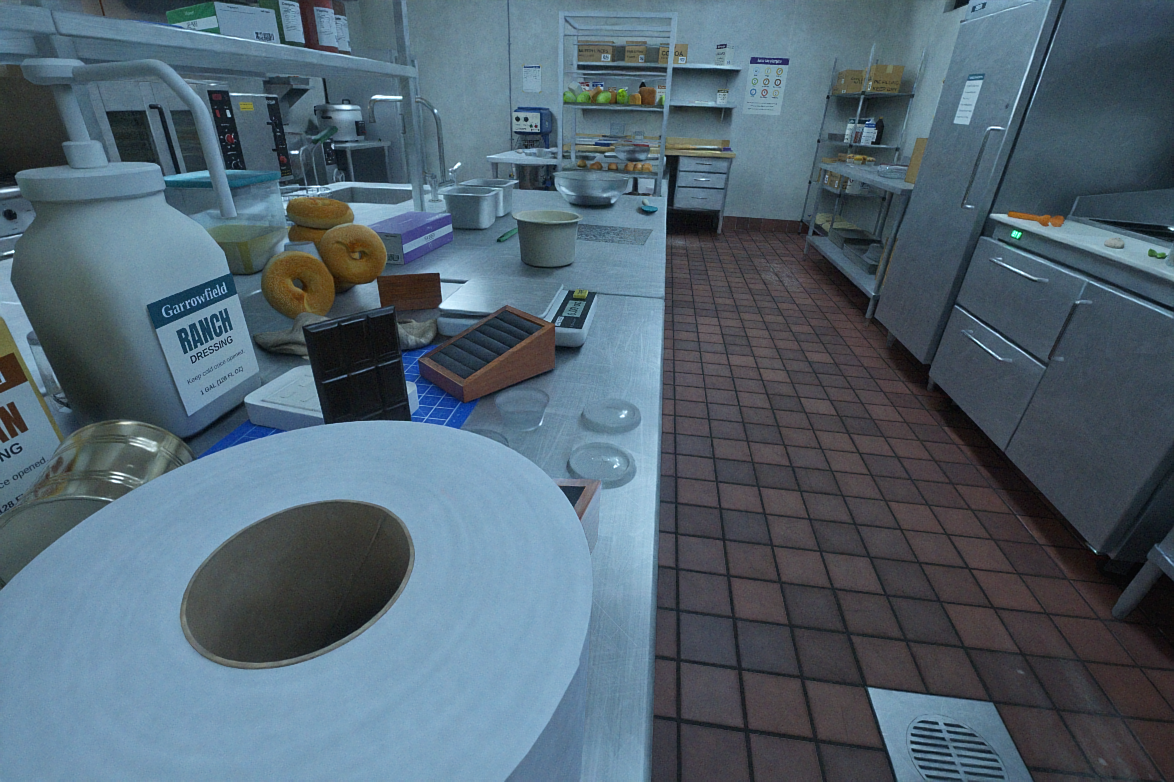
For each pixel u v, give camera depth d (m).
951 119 2.481
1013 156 2.094
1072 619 1.439
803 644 1.362
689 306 3.752
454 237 1.437
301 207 0.900
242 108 3.438
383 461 0.145
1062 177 2.099
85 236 0.440
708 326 3.409
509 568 0.113
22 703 0.082
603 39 5.669
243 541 0.119
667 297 3.919
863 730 1.165
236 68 1.195
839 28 5.295
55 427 0.414
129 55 0.869
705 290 4.111
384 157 5.515
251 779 0.075
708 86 5.734
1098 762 1.097
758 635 1.384
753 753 1.119
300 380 0.616
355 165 5.732
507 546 0.118
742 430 2.295
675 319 3.504
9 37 0.610
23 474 0.385
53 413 0.583
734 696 1.234
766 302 3.893
